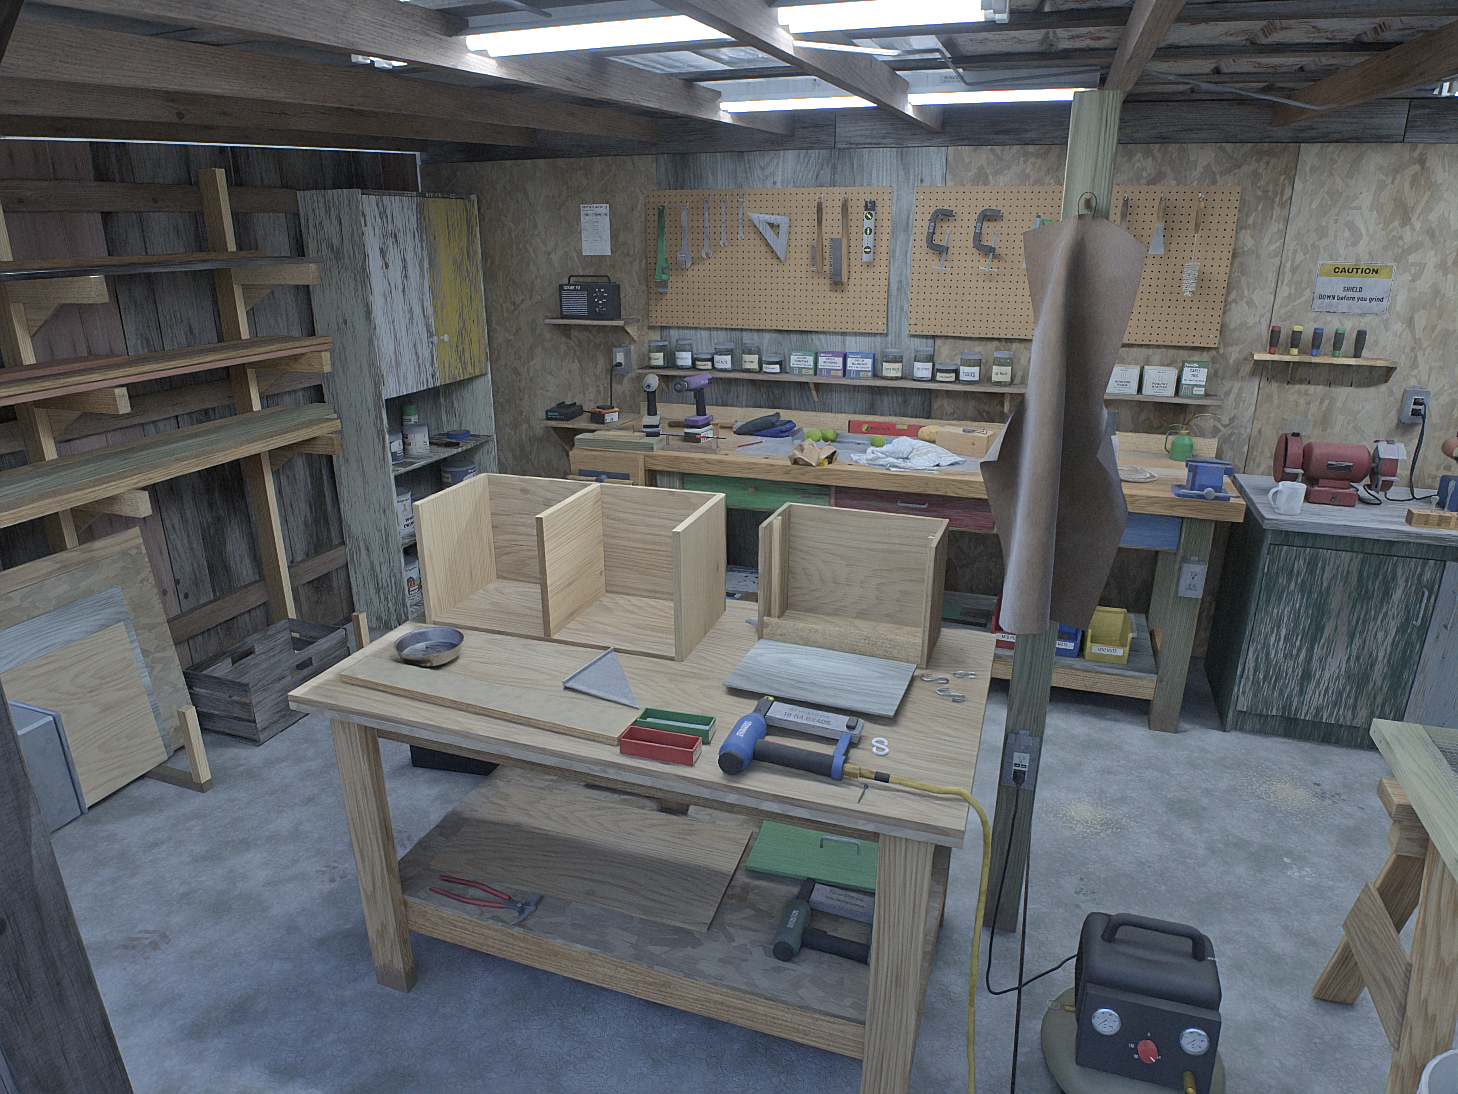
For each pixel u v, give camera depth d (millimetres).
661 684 1882
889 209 3579
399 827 2710
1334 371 3256
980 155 3428
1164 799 2828
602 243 4043
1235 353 3348
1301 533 2925
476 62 1671
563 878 2094
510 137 3824
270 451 3419
